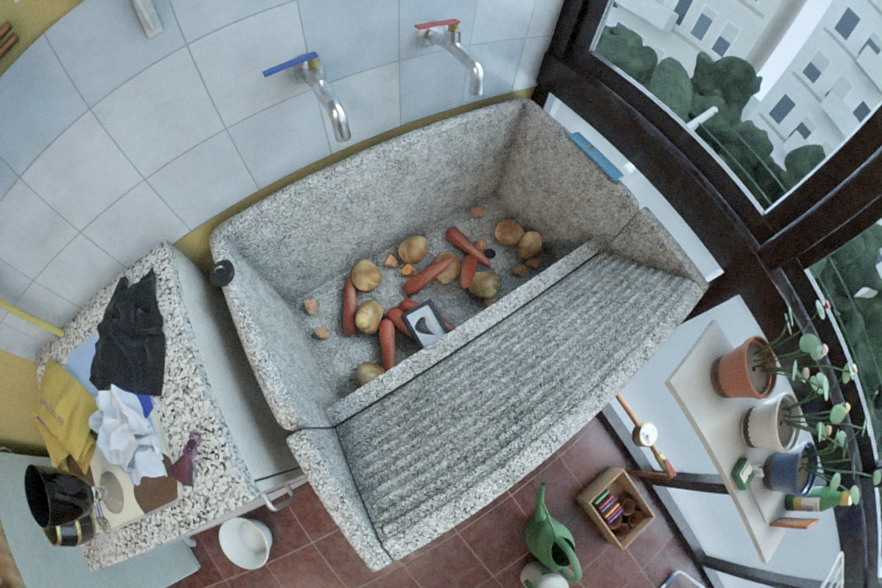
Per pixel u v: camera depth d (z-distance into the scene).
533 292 0.668
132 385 0.340
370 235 0.794
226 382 0.443
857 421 0.292
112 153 0.263
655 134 0.520
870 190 0.185
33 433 0.386
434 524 0.354
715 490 0.755
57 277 0.293
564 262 0.703
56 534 0.160
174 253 0.459
